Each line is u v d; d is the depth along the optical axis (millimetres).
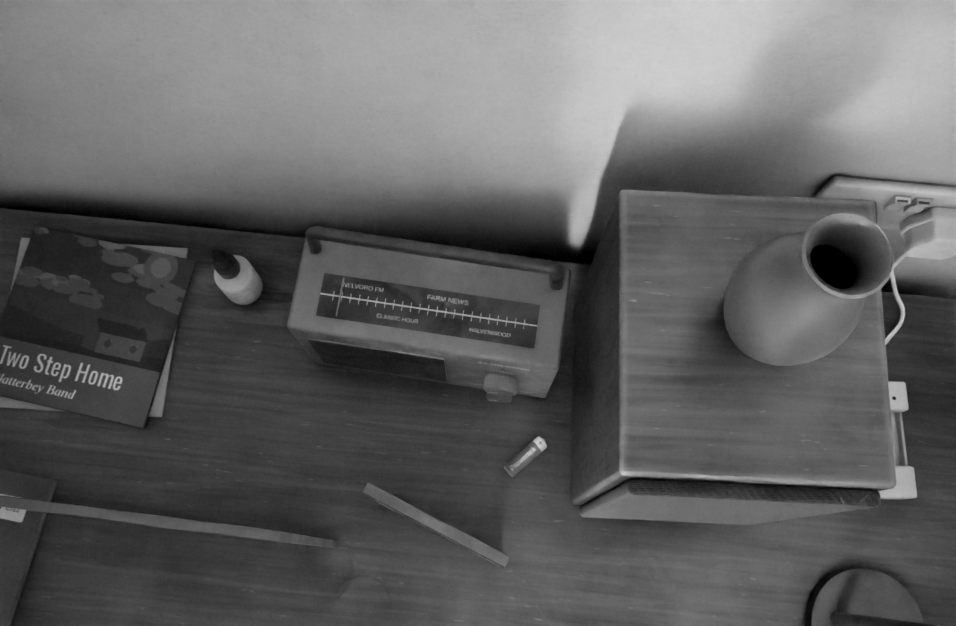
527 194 855
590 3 561
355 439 914
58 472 903
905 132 676
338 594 875
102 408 913
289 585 877
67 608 870
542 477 905
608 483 663
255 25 622
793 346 534
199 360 934
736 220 647
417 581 878
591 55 617
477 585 878
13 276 957
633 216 647
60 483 901
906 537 893
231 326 944
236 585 876
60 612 869
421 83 675
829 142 702
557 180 818
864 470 601
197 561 882
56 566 880
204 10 611
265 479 903
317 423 918
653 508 719
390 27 608
